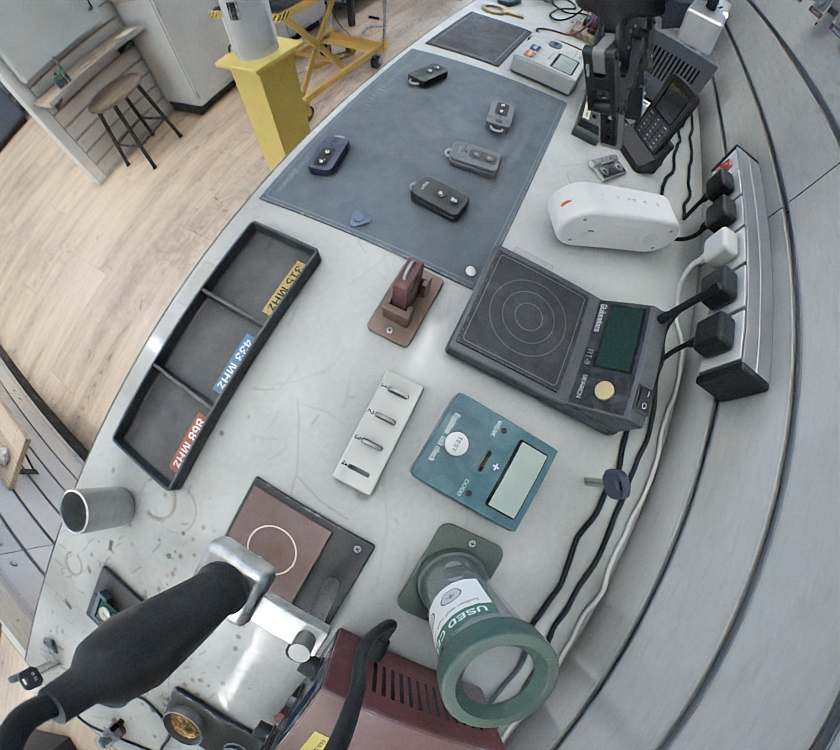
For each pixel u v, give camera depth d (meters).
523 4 0.577
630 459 0.334
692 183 0.435
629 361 0.298
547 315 0.340
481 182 0.410
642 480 0.328
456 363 0.357
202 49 1.229
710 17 0.099
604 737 0.171
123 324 1.276
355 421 0.343
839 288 0.153
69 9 0.652
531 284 0.348
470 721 0.128
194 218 1.395
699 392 0.317
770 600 0.128
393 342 0.359
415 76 0.448
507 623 0.152
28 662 0.248
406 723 0.182
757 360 0.220
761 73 0.277
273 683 0.276
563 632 0.291
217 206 1.408
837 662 0.061
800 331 0.199
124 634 0.095
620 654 0.235
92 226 1.408
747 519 0.185
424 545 0.316
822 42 0.135
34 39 0.619
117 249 1.367
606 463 0.333
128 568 0.299
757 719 0.082
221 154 1.491
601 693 0.212
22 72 0.670
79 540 0.303
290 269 0.376
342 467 0.317
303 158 0.418
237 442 0.336
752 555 0.163
